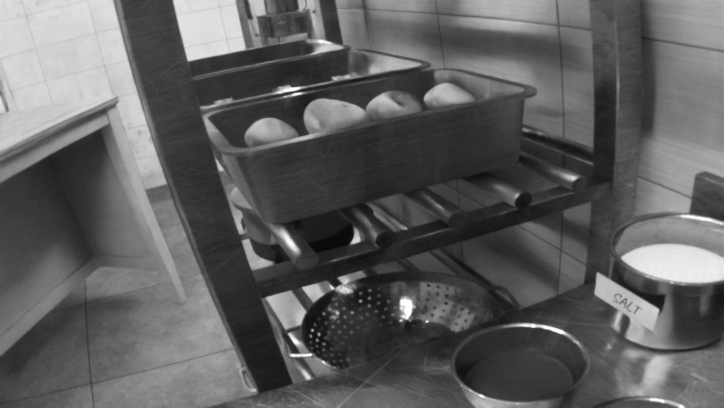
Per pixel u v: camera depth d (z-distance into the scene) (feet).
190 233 1.474
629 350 1.434
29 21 7.504
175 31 1.220
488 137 1.933
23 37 7.584
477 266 3.762
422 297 3.158
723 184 1.649
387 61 2.858
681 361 1.347
